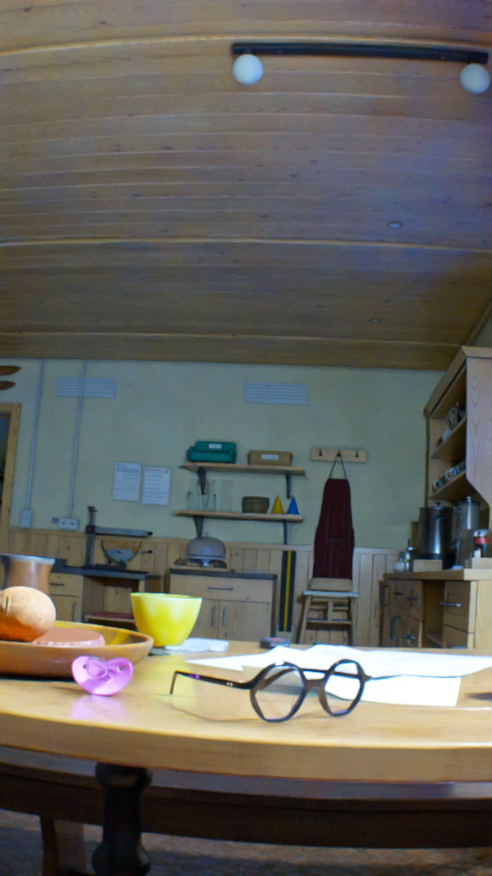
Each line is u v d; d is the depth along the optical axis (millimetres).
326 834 1250
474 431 3919
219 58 2345
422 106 2530
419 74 2343
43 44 2266
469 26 2059
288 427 5970
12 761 1329
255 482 5913
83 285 4550
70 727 512
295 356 5830
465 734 518
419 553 4803
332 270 4128
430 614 3345
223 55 2327
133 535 5825
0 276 4432
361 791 1301
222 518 5884
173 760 501
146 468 5998
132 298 4753
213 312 4939
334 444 5912
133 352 5972
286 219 3547
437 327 4932
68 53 2289
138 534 5731
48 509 6022
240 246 3838
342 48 2189
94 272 4334
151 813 1283
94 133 2844
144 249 3984
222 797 1277
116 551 5726
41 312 5090
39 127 2794
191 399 6084
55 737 511
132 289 4589
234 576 5239
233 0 2045
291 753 496
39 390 6197
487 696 698
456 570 2401
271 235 3736
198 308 4877
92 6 2079
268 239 3770
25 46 2273
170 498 5950
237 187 3259
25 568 1148
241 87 2509
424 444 5847
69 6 2076
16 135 2850
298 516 5535
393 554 5704
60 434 6130
